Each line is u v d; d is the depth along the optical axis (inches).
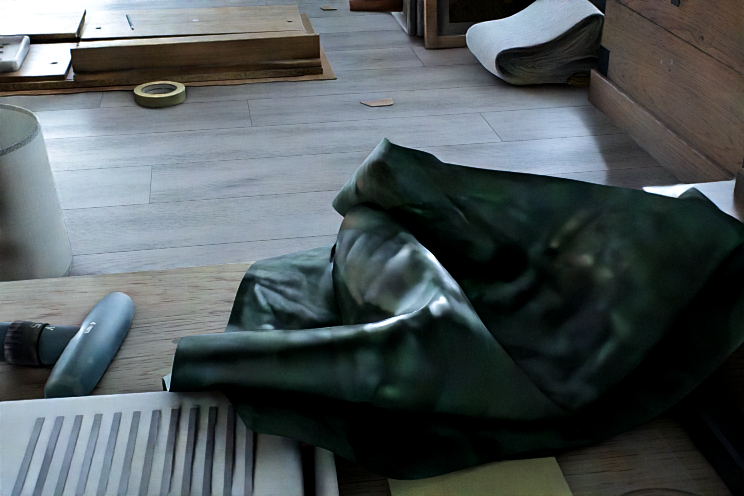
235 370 15.41
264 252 60.99
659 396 18.14
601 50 83.72
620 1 79.29
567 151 75.95
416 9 103.97
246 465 15.07
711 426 17.14
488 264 20.38
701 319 18.67
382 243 19.05
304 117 83.13
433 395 16.19
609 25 81.81
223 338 15.75
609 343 17.87
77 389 18.41
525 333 19.54
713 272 18.46
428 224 20.46
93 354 19.17
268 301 21.50
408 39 105.02
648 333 17.91
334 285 20.49
